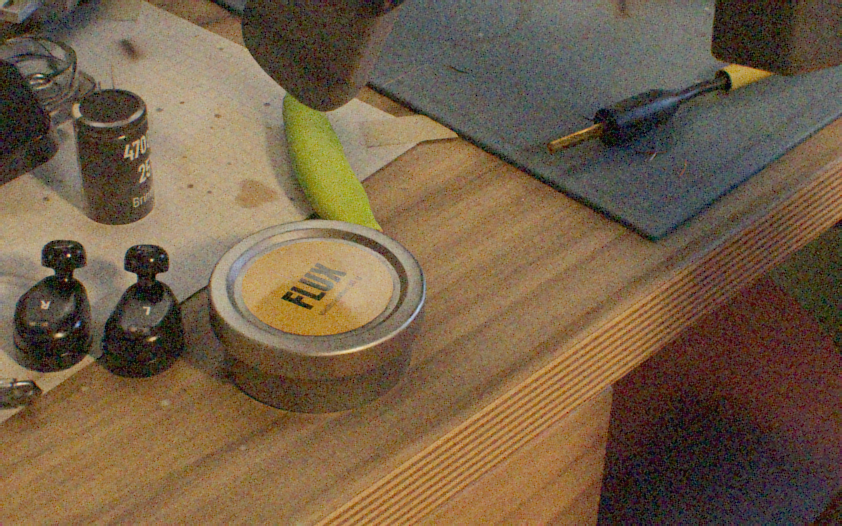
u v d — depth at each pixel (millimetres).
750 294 993
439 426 448
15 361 463
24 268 495
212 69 585
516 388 464
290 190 529
